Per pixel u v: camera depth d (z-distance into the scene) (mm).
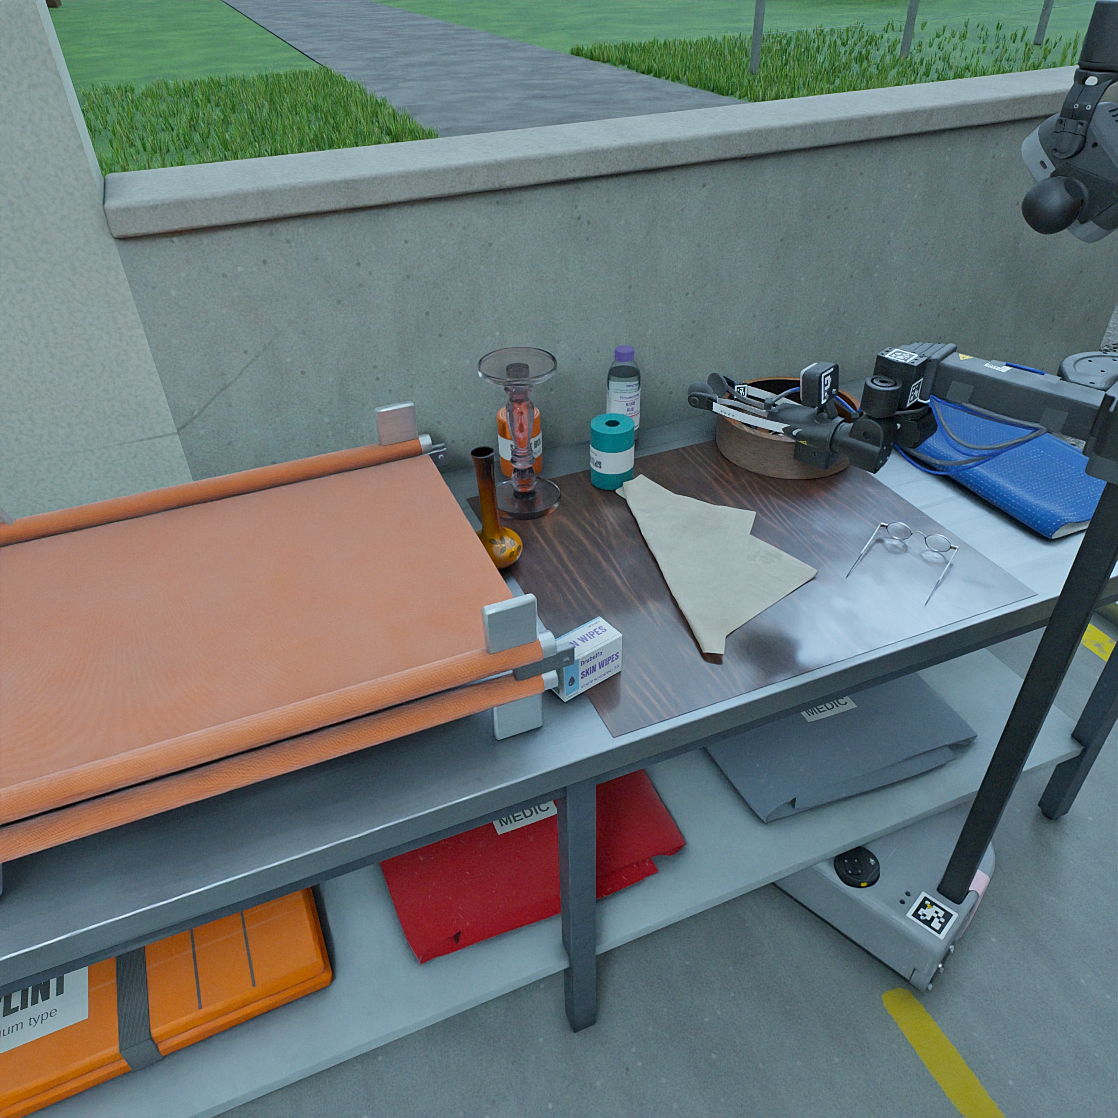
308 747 904
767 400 1173
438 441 1529
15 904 867
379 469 1311
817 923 1565
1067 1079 1349
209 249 1220
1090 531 998
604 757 1008
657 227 1463
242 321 1290
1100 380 1017
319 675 953
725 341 1647
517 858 1397
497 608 905
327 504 1235
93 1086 1176
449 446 1543
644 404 1656
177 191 1175
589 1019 1415
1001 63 12456
